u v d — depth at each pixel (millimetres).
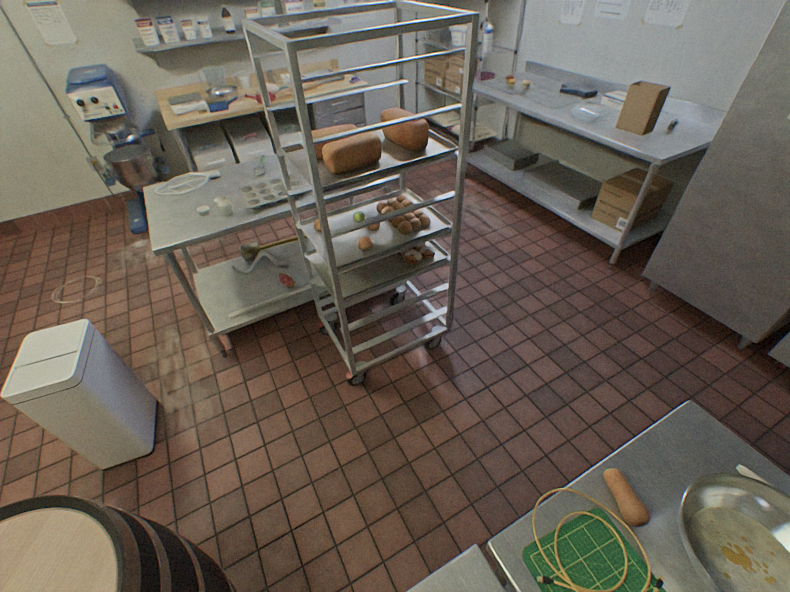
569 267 2982
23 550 910
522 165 3678
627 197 2728
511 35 3806
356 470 1927
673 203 3037
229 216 2032
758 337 2141
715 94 2554
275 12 3681
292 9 3554
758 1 2223
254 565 1654
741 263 2083
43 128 3378
